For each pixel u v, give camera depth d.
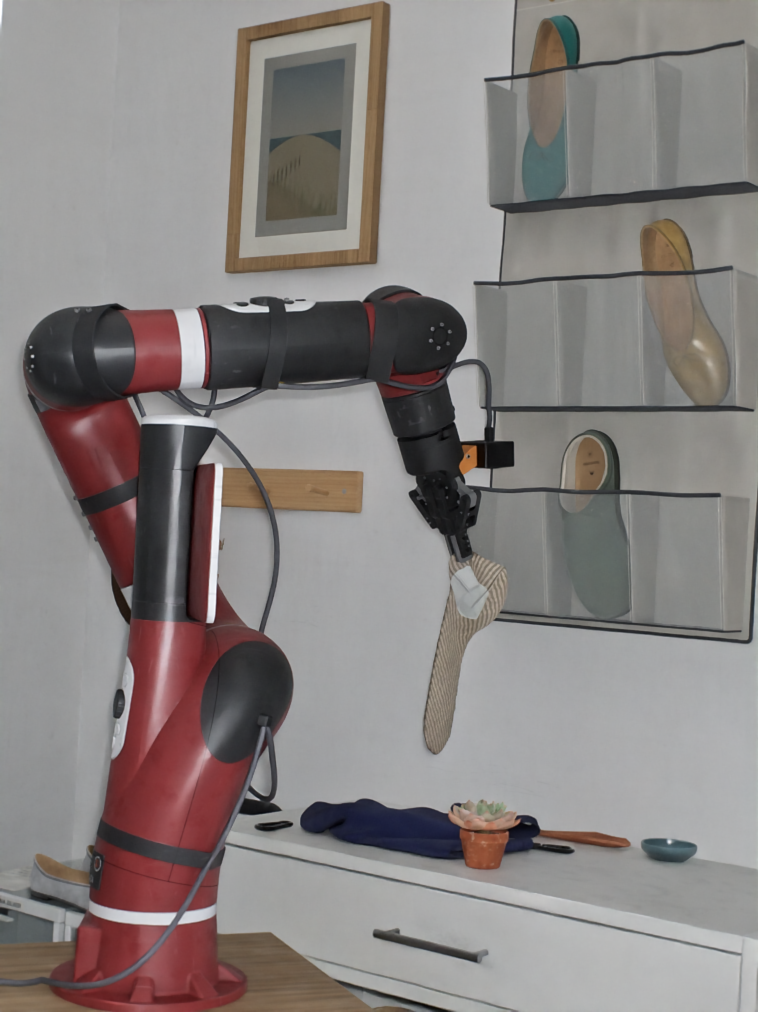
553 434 2.322
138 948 1.704
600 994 1.829
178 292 2.798
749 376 2.121
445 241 2.463
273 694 1.751
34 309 2.790
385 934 1.970
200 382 1.794
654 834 2.211
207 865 1.716
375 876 2.032
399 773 2.473
